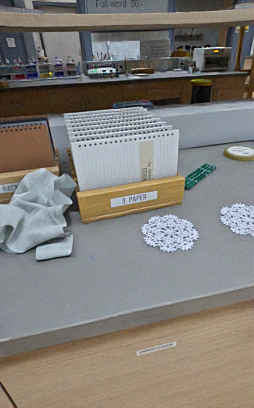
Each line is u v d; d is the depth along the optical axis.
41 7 6.060
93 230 0.475
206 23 0.585
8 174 0.543
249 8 0.590
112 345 0.405
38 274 0.389
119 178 0.488
